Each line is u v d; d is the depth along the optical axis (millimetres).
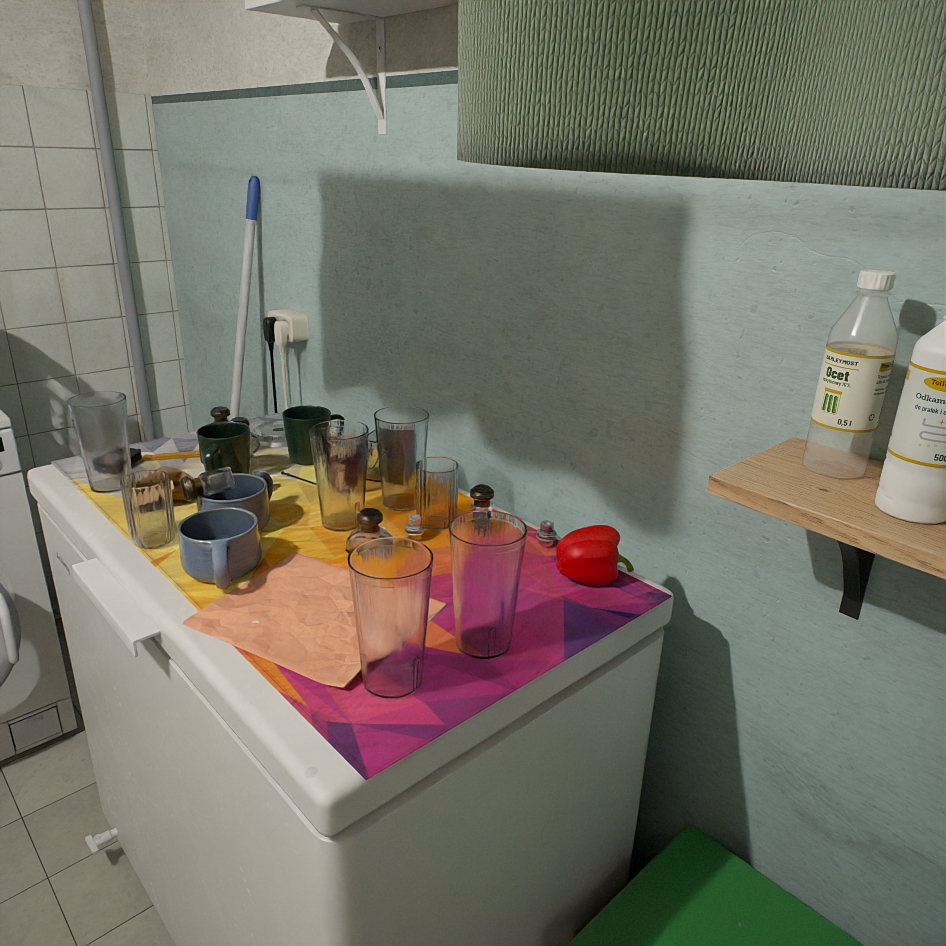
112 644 1186
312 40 1512
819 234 878
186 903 1232
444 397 1470
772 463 870
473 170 1266
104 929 1458
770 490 799
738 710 1126
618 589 1024
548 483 1311
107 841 1554
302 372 1866
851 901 1061
